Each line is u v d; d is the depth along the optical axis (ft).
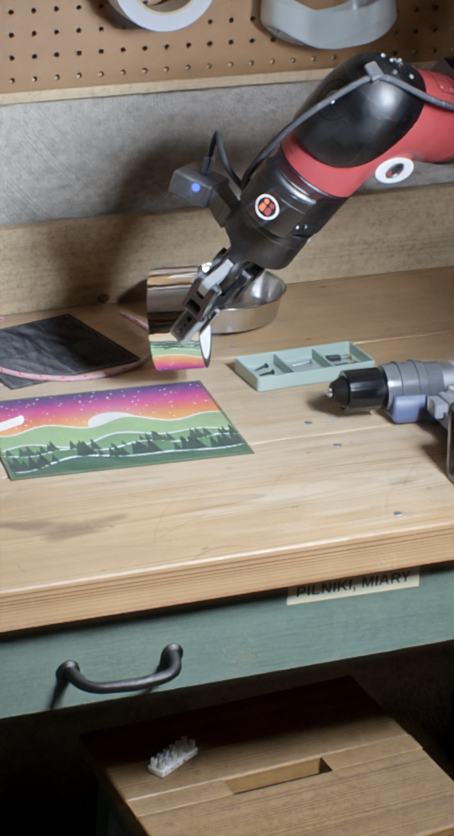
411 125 6.005
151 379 6.952
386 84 5.923
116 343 7.242
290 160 6.105
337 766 6.806
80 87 7.242
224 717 7.076
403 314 7.572
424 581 6.169
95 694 5.908
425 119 6.063
